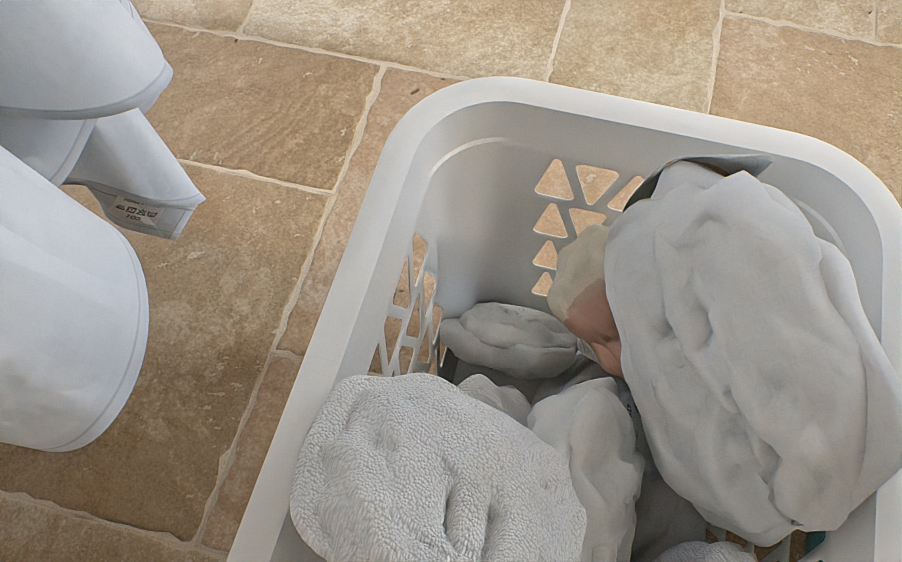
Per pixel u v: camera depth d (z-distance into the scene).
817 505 0.349
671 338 0.402
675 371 0.405
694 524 0.527
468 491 0.333
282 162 0.786
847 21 0.879
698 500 0.423
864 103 0.827
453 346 0.566
